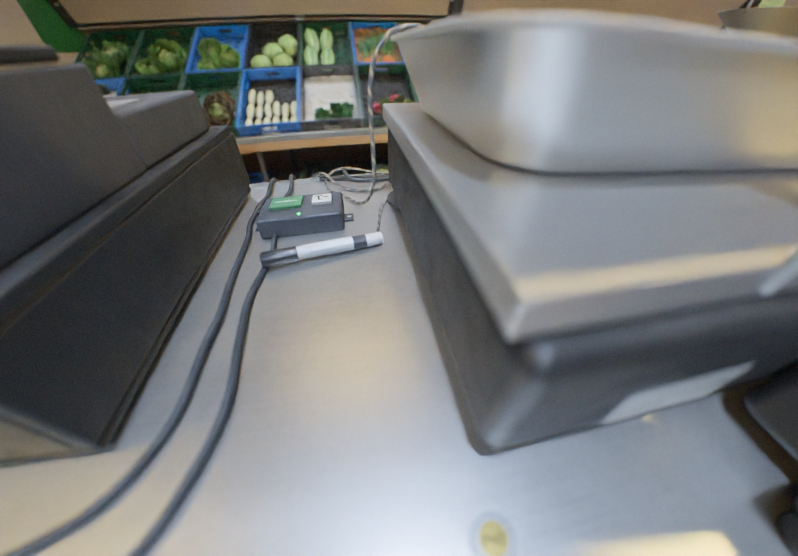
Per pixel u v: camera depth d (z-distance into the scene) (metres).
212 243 0.322
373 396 0.200
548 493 0.154
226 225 0.362
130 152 0.225
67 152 0.171
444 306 0.185
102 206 0.191
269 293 0.280
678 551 0.132
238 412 0.189
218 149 0.357
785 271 0.098
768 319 0.108
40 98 0.156
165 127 0.273
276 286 0.288
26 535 0.134
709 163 0.164
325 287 0.287
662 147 0.146
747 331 0.106
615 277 0.088
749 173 0.180
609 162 0.151
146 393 0.197
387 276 0.300
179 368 0.213
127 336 0.189
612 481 0.157
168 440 0.173
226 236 0.363
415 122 0.257
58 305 0.145
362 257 0.325
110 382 0.171
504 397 0.112
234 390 0.195
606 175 0.162
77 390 0.150
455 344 0.170
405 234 0.363
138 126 0.236
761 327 0.107
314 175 2.454
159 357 0.221
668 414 0.186
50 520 0.139
